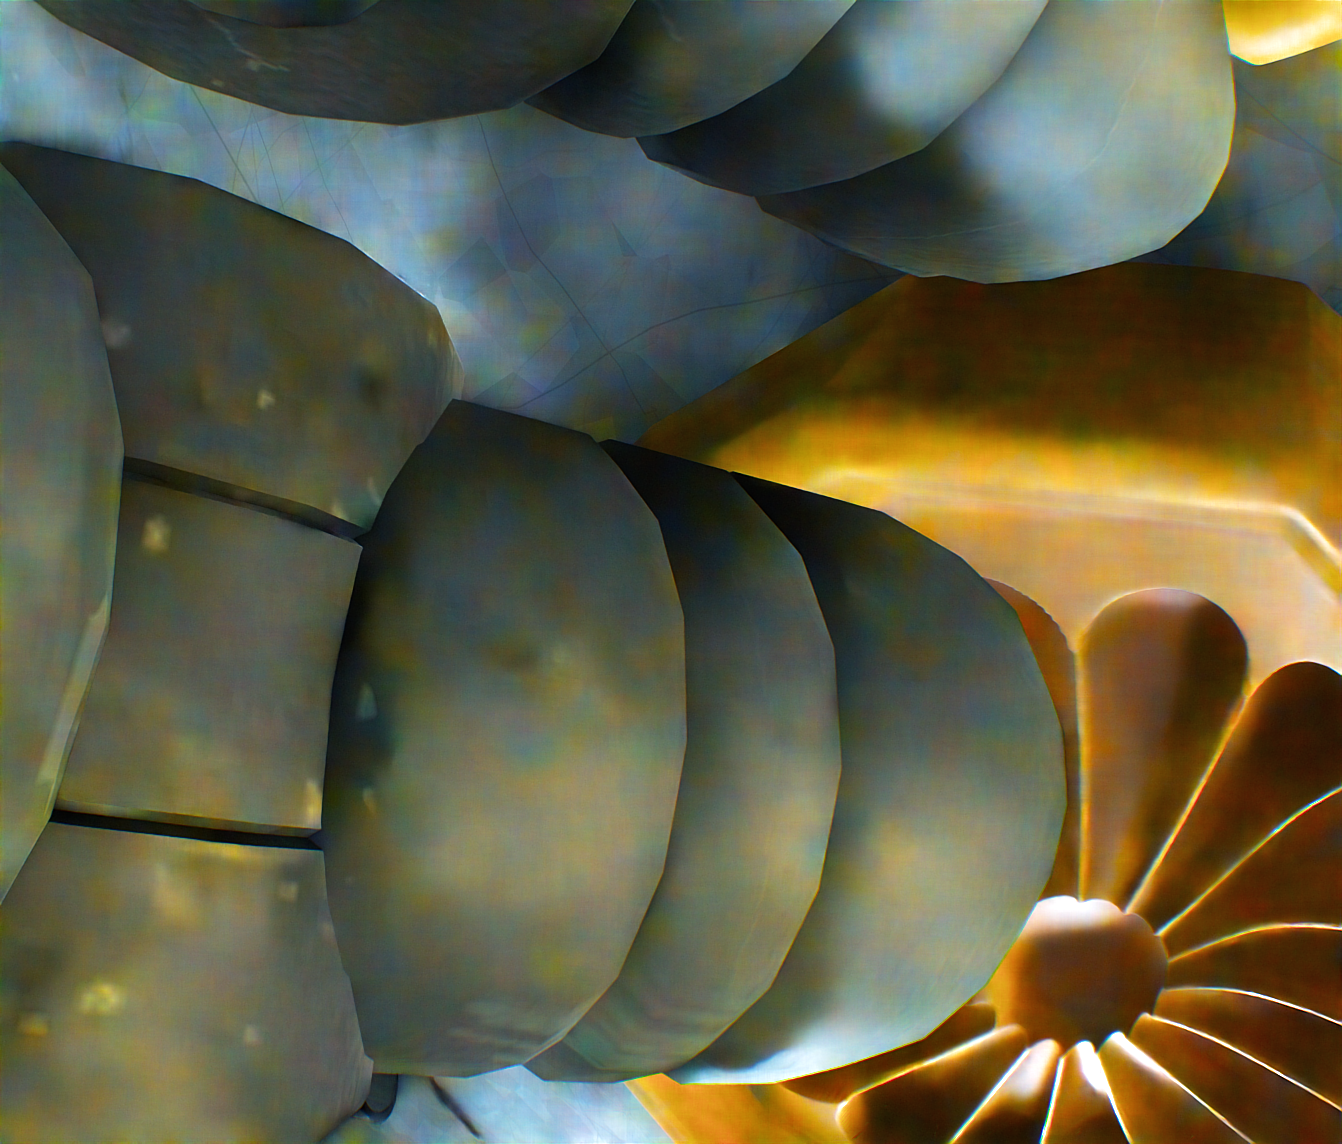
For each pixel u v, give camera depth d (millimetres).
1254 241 65
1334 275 61
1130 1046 85
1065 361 63
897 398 65
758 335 94
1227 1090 80
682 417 94
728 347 96
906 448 65
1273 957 72
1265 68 58
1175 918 74
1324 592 56
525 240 103
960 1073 105
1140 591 72
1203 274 67
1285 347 56
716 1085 118
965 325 70
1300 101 57
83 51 128
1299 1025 74
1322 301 60
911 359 68
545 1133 193
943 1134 107
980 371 65
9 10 132
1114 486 58
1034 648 80
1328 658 57
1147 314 65
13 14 132
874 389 67
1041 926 91
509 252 105
